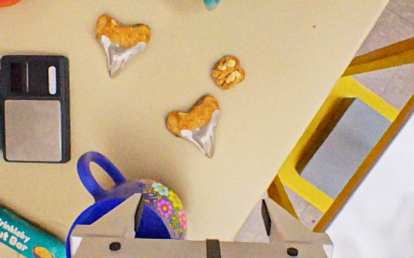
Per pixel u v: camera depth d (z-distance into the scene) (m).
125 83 0.461
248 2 0.445
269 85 0.451
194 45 0.452
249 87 0.452
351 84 1.117
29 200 0.480
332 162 1.037
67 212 0.478
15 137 0.459
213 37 0.450
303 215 1.377
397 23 1.305
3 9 0.463
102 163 0.422
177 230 0.379
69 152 0.465
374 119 1.022
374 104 1.117
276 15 0.444
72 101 0.467
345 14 0.439
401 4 1.299
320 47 0.444
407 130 0.431
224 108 0.456
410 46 0.585
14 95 0.457
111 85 0.462
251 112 0.454
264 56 0.448
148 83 0.459
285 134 0.454
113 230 0.231
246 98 0.453
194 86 0.456
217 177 0.463
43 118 0.455
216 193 0.465
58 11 0.459
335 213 0.452
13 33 0.465
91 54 0.461
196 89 0.456
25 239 0.463
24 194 0.480
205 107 0.443
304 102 0.450
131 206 0.273
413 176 0.435
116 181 0.437
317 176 1.043
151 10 0.452
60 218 0.479
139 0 0.452
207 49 0.452
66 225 0.480
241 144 0.458
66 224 0.480
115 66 0.453
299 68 0.447
